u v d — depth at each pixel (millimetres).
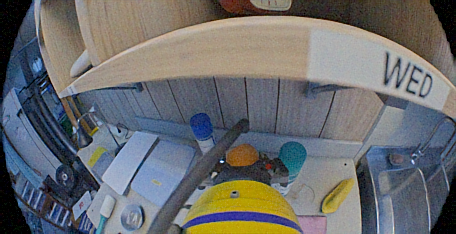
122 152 599
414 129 247
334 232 269
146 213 401
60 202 564
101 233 286
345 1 173
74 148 1371
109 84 61
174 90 530
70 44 132
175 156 528
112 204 392
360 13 147
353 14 174
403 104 51
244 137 554
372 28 127
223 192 92
